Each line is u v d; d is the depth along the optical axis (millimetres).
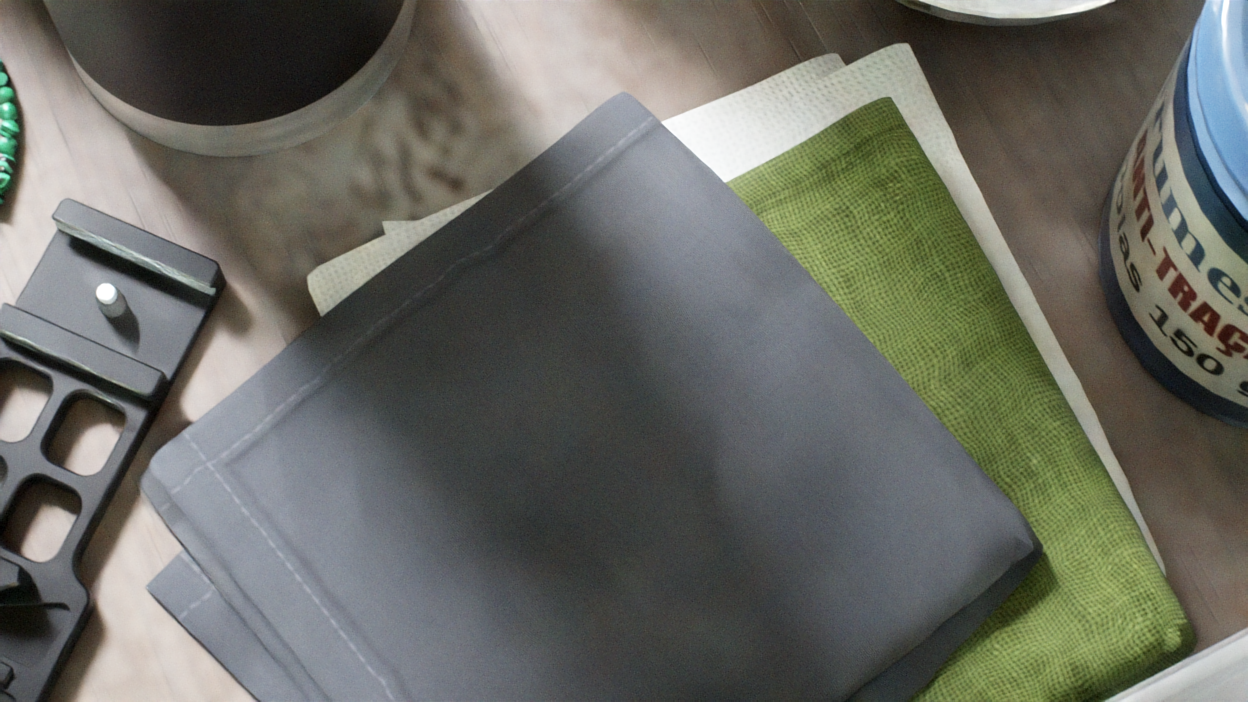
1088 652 427
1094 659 426
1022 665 430
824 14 494
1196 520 458
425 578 441
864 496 443
